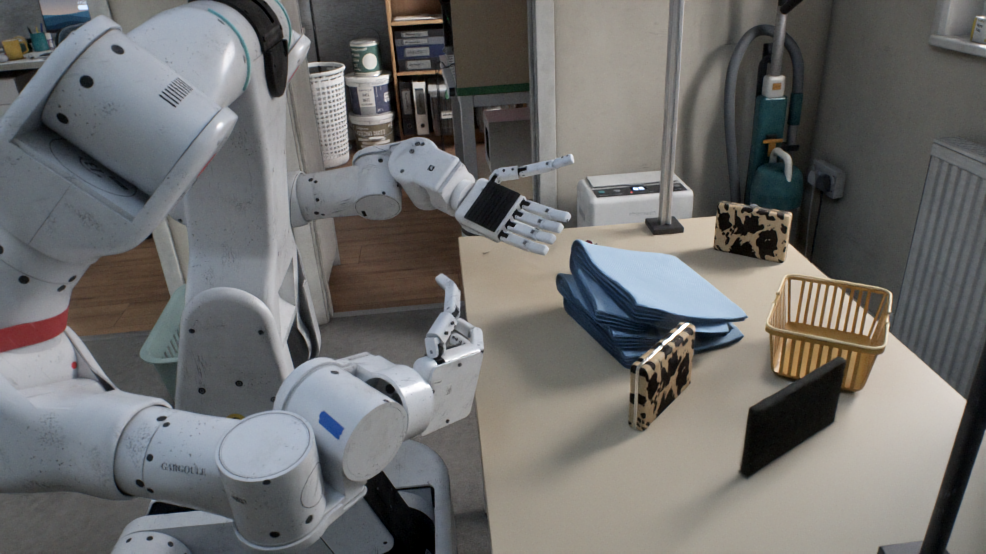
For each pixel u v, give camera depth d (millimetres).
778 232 1208
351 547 1094
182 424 584
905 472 765
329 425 600
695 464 794
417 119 4390
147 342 2029
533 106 2326
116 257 3185
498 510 746
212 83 643
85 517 1744
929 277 1778
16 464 572
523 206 1068
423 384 677
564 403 906
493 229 1051
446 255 3030
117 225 588
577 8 2175
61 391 623
